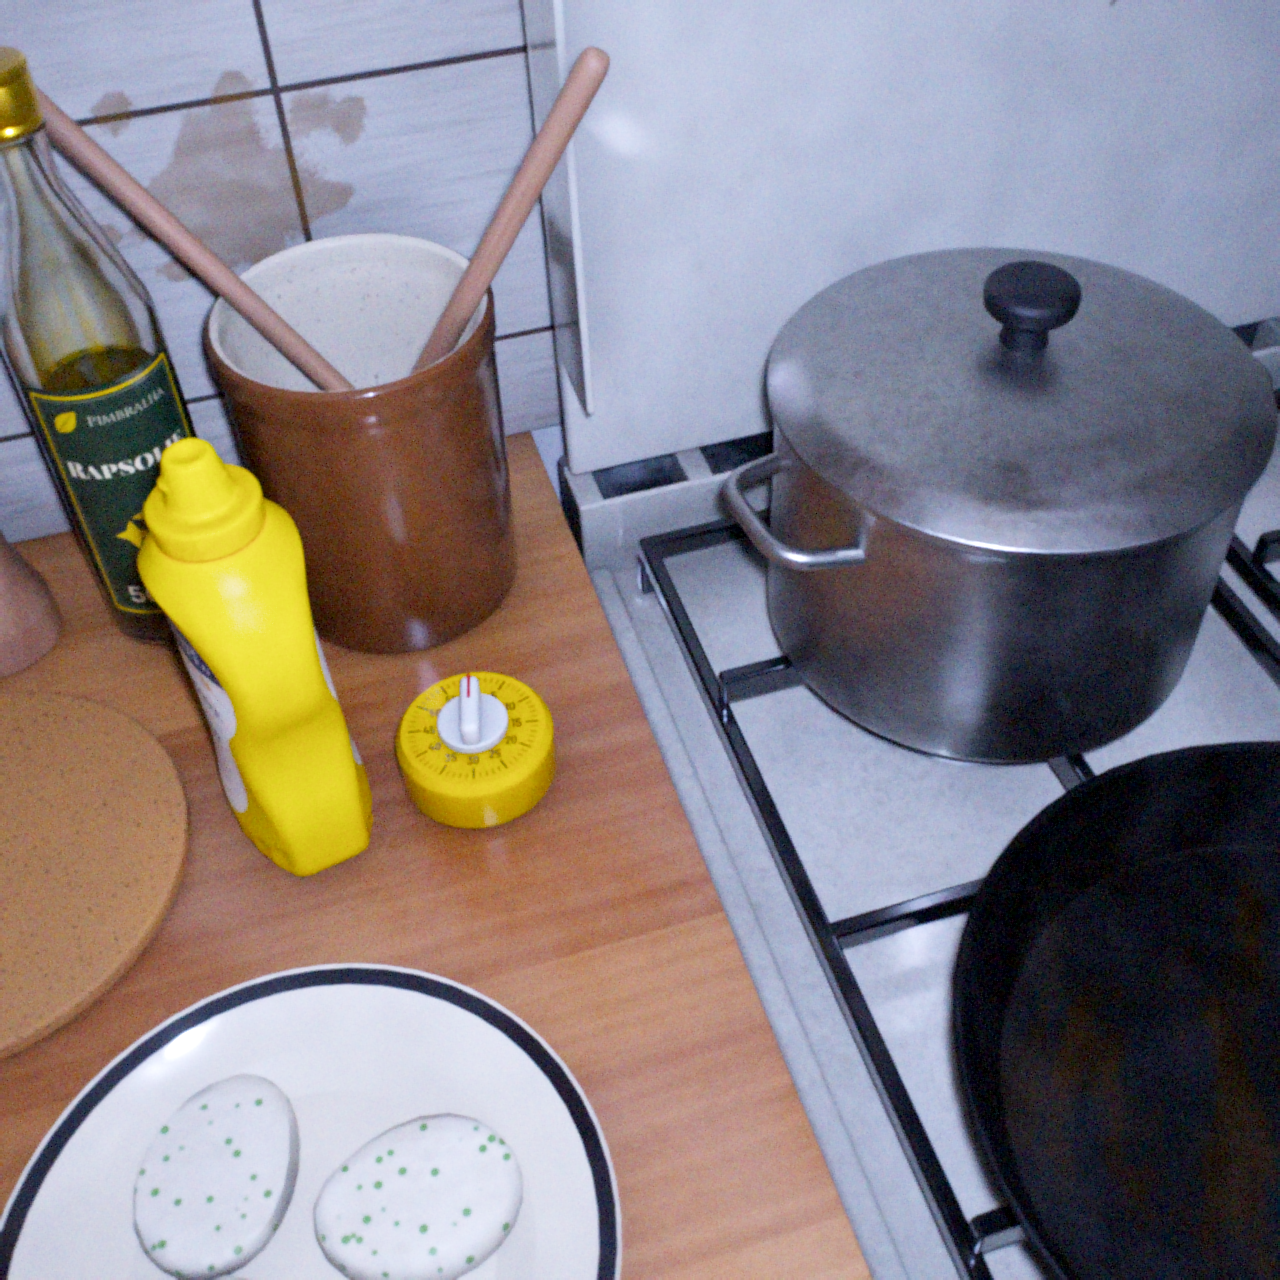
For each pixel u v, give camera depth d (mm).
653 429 733
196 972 570
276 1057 531
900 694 594
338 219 683
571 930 577
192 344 704
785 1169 506
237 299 616
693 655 681
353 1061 532
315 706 535
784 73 627
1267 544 700
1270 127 724
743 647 730
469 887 593
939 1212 497
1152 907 551
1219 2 668
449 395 596
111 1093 517
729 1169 507
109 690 677
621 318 684
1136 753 674
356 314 680
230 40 613
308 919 585
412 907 587
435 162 678
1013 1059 509
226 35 611
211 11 603
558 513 754
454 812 602
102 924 575
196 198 655
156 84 616
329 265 662
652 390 717
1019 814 652
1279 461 816
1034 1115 495
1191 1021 517
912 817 652
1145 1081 502
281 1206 482
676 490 745
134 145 631
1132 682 585
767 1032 543
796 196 669
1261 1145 485
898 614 565
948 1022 581
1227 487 532
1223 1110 494
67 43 595
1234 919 546
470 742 598
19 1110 532
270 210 670
